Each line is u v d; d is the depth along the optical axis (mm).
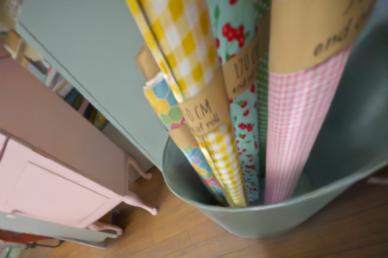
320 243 364
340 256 335
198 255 557
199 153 275
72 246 1428
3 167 380
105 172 567
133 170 1044
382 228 314
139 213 920
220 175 238
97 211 643
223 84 127
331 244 351
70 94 662
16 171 398
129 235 895
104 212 682
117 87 338
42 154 370
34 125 395
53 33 256
